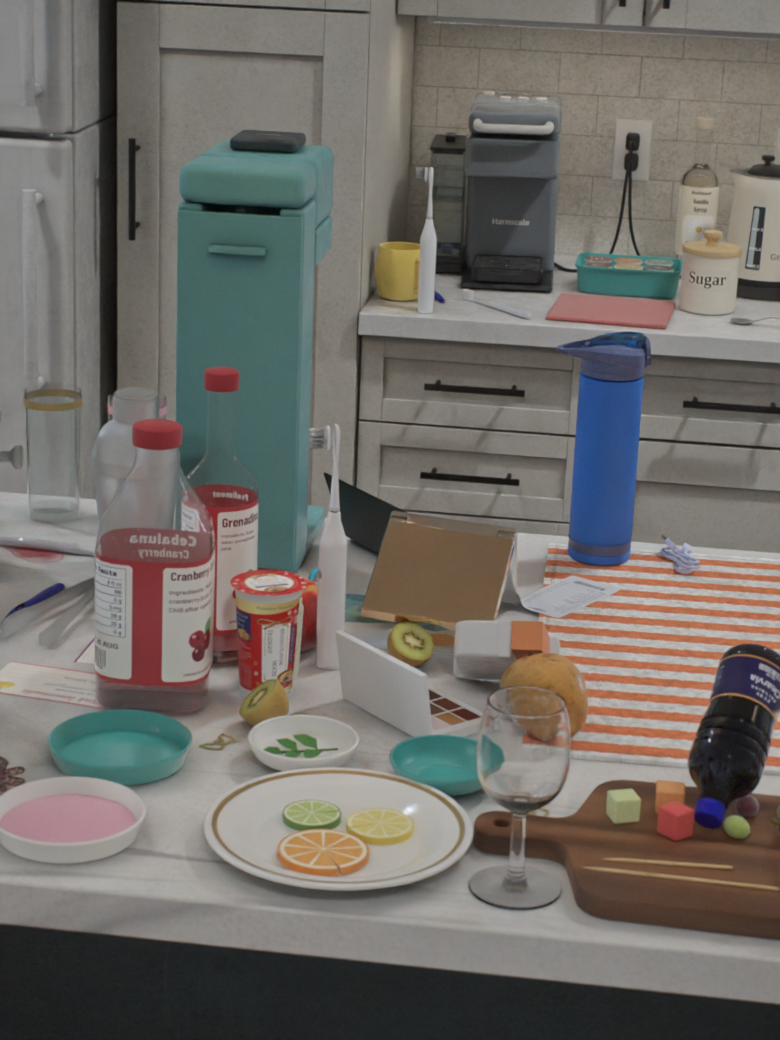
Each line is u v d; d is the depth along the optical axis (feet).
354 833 5.621
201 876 5.433
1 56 10.982
